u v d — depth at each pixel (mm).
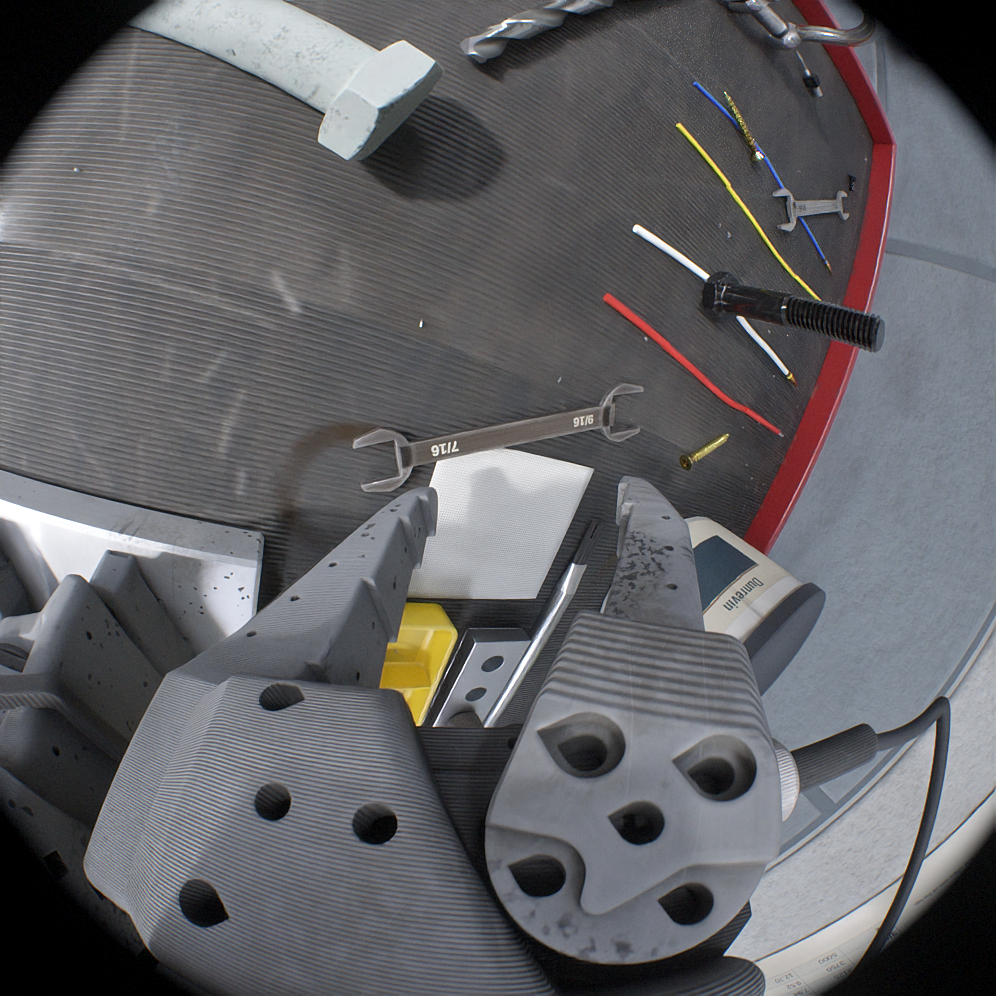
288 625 53
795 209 139
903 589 177
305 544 119
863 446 218
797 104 115
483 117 84
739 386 177
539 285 115
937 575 157
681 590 56
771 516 235
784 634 142
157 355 77
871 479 210
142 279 67
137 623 70
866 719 173
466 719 171
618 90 91
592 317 128
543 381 131
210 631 97
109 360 70
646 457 168
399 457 116
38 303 51
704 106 103
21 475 63
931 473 171
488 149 89
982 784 76
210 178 63
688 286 139
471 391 122
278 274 84
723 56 92
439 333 110
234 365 89
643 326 134
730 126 111
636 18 75
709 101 102
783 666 183
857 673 190
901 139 150
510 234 104
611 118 96
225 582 94
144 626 73
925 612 159
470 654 157
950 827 80
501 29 63
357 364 104
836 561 224
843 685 196
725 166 119
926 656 150
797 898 144
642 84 92
